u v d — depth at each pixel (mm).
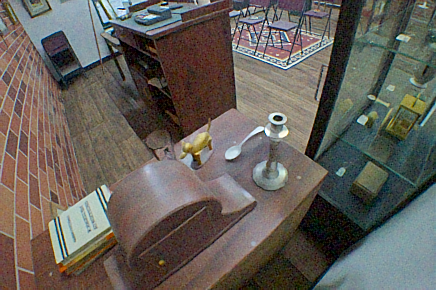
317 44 2937
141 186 330
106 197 514
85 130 2216
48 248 504
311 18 3912
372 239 644
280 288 994
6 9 1796
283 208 513
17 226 610
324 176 557
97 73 3327
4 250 487
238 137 705
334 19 3793
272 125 430
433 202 369
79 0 2783
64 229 460
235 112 797
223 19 1283
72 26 2940
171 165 382
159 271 389
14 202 670
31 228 684
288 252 1119
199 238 406
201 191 351
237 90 2301
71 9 2785
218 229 457
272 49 2944
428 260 248
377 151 953
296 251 1115
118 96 2616
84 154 1939
